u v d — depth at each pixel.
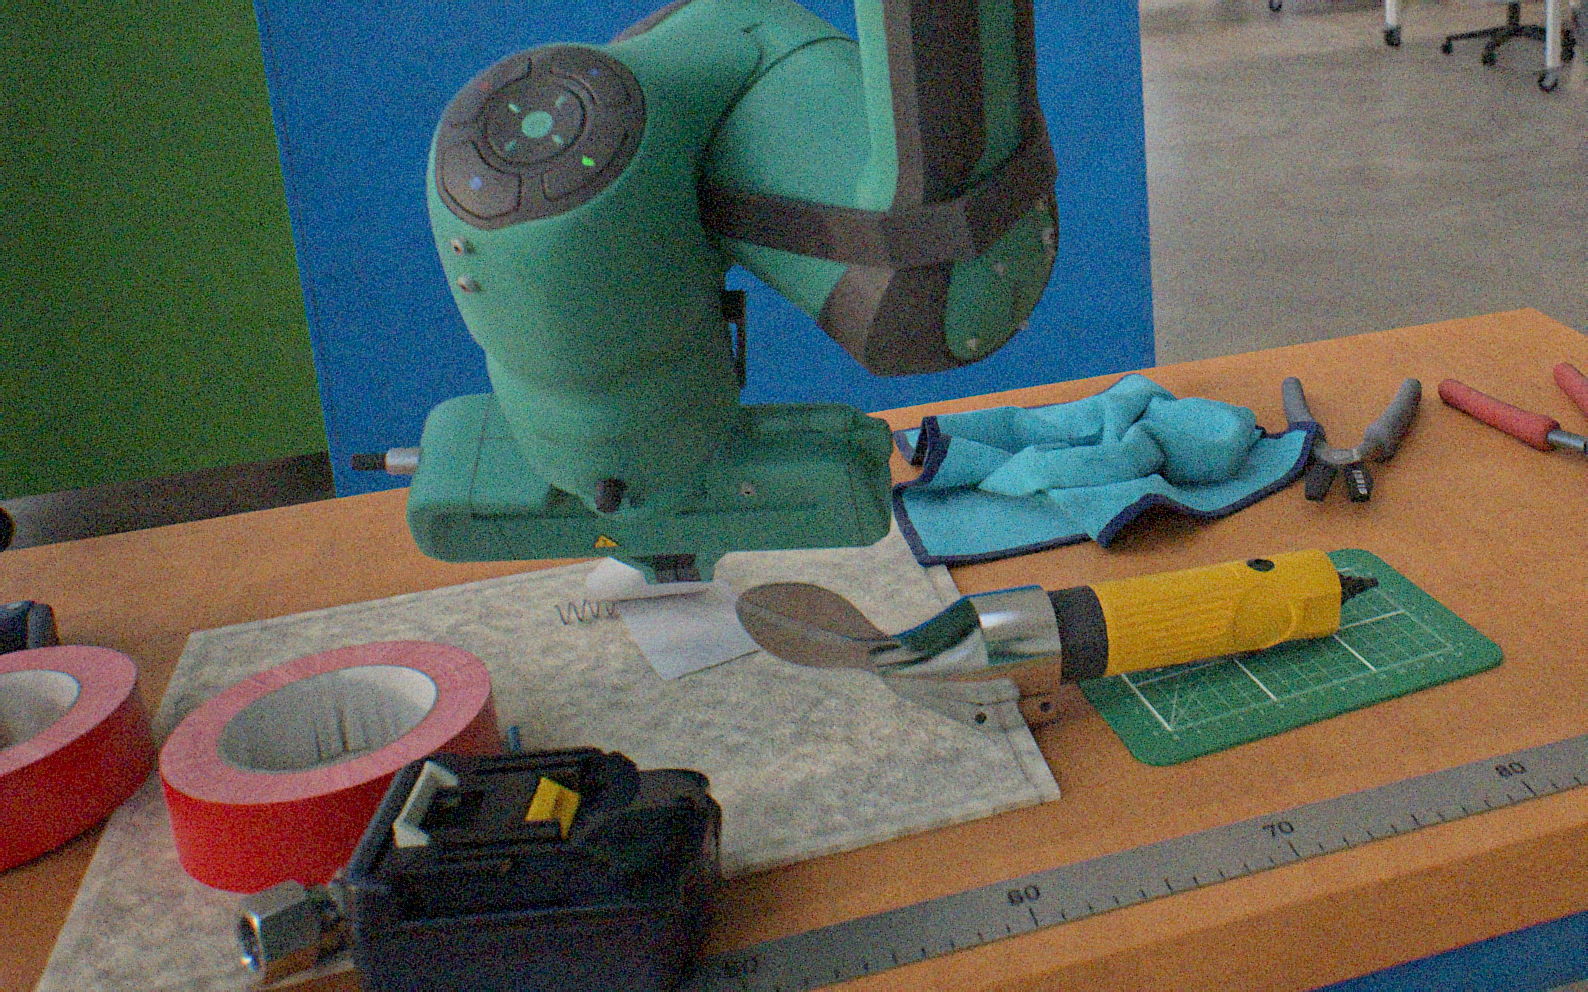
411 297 1.971
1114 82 2.204
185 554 0.927
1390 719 0.716
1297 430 0.981
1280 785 0.673
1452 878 0.627
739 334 0.665
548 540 0.732
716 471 0.702
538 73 0.563
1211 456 0.938
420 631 0.821
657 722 0.732
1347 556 0.860
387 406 1.987
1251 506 0.929
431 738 0.656
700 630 0.802
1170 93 6.739
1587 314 3.869
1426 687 0.739
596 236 0.548
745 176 0.605
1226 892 0.611
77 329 2.865
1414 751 0.692
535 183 0.540
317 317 1.943
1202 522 0.912
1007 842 0.645
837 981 0.573
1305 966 0.612
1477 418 1.031
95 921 0.616
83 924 0.614
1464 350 1.159
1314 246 4.510
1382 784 0.671
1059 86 2.180
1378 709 0.724
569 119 0.553
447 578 0.884
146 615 0.858
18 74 2.759
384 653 0.723
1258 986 0.607
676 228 0.579
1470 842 0.633
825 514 0.734
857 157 0.593
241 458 2.993
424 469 0.696
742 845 0.644
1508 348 1.159
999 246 0.594
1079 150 2.208
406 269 1.963
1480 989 0.647
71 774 0.666
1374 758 0.689
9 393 2.851
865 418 0.707
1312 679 0.746
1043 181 0.597
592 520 0.722
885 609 0.823
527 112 0.555
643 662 0.783
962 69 0.543
